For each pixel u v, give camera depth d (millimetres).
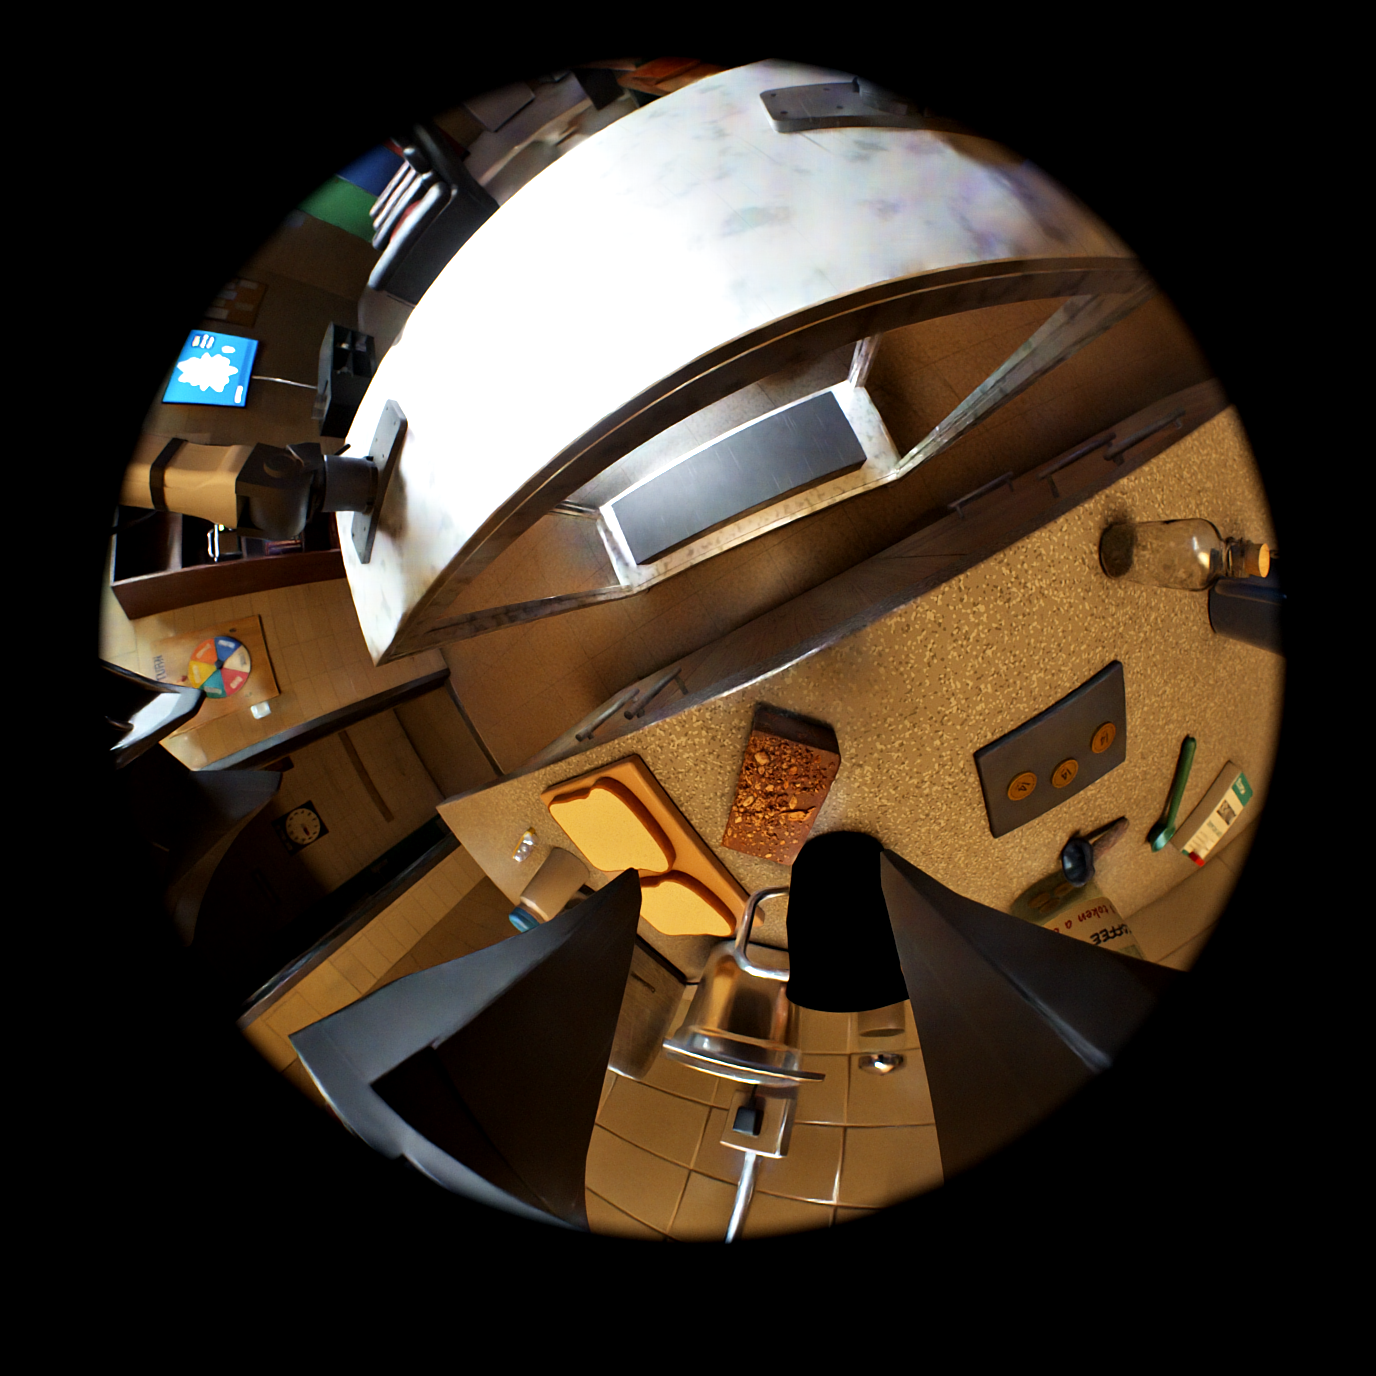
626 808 231
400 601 258
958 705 160
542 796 288
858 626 174
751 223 85
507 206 103
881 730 181
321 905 1032
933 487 791
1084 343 97
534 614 628
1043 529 116
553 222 106
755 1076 178
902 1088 132
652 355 127
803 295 96
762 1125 139
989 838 170
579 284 122
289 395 902
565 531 1250
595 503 1174
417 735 2371
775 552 1022
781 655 215
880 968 106
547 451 160
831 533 946
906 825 191
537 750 1696
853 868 172
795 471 716
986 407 283
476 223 590
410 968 677
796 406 663
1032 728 138
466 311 147
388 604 271
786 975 134
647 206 91
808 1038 268
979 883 180
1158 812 95
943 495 786
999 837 166
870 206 61
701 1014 200
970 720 159
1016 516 289
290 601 965
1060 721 129
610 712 441
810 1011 313
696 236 95
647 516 869
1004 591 135
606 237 105
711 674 513
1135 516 82
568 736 748
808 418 664
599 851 263
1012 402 589
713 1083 238
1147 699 99
